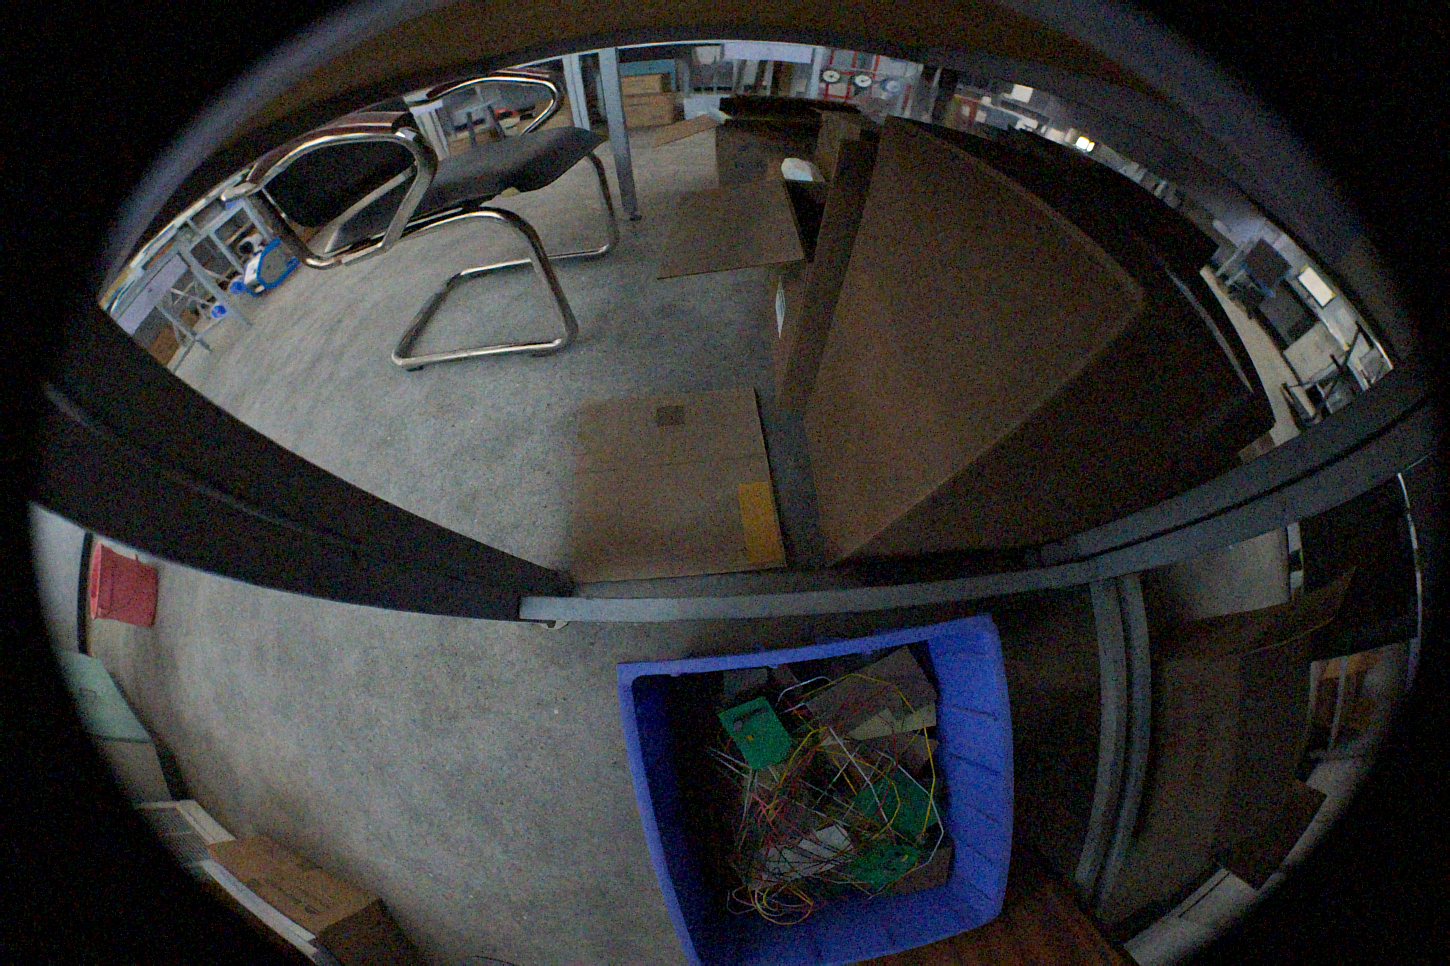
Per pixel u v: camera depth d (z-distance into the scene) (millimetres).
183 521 65
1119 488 255
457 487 610
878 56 1270
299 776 331
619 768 447
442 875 305
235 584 483
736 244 408
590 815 409
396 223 330
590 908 320
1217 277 1897
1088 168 385
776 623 544
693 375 715
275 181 164
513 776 425
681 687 418
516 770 430
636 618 400
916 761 368
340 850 266
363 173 331
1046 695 491
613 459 630
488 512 595
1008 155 163
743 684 407
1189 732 284
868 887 303
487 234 991
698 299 809
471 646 505
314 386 716
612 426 655
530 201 1103
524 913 292
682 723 398
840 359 416
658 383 706
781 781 340
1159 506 330
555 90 397
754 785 357
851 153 243
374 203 368
